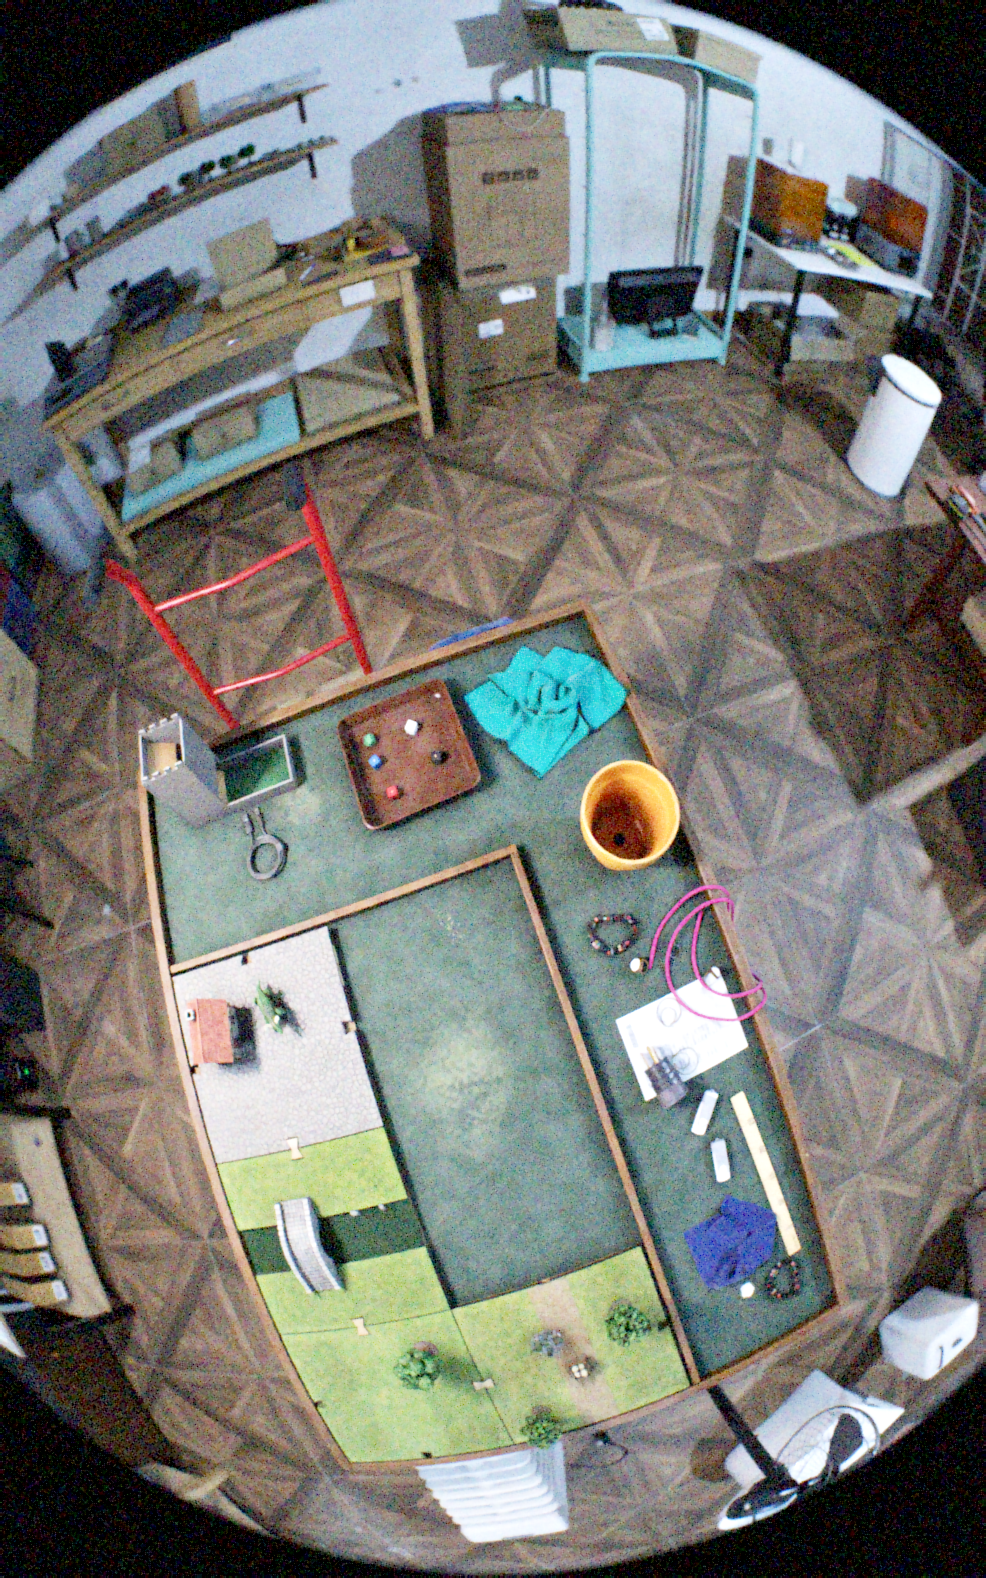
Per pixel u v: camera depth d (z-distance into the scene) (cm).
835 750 184.7
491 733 107.5
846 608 205.3
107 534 239.8
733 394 255.1
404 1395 64.8
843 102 121.1
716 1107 83.1
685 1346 66.0
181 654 114.4
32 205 97.4
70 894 179.6
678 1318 68.4
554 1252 76.3
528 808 102.5
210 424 210.5
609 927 94.8
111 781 194.6
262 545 229.1
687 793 182.4
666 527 221.1
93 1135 148.7
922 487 232.8
